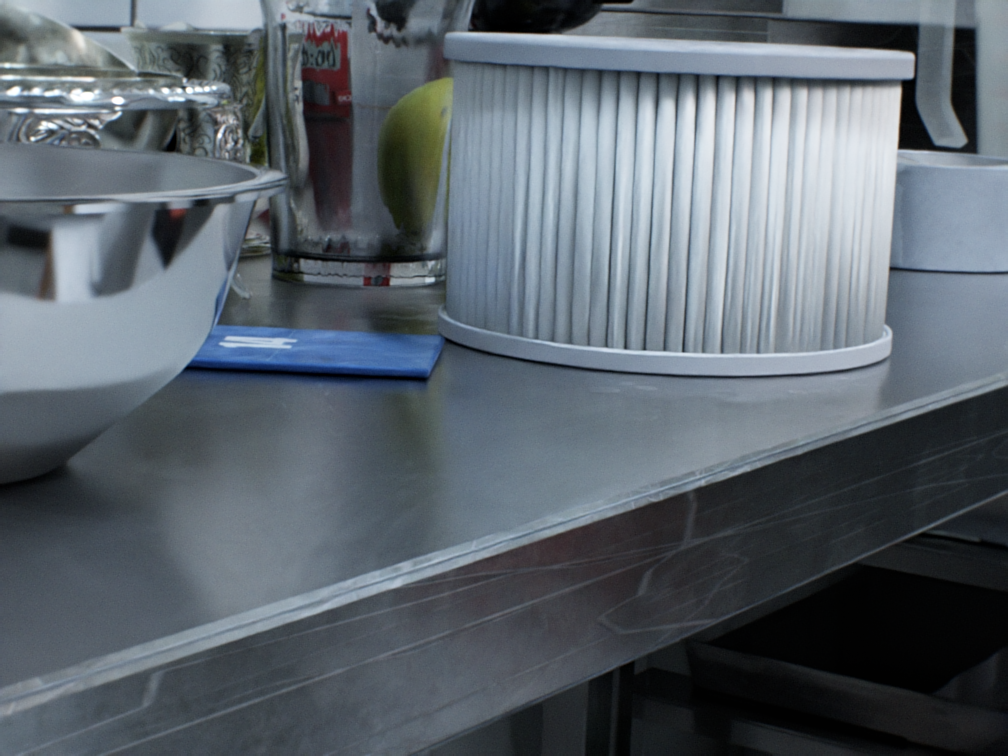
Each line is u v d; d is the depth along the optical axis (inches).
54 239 15.21
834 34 53.90
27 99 24.63
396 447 19.36
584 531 17.20
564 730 59.64
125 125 26.20
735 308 23.88
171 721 13.28
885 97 24.74
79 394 16.15
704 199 23.60
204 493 17.24
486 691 16.29
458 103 25.56
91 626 13.46
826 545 21.18
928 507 23.32
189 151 32.91
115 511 16.51
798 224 23.98
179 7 45.98
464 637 15.94
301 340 24.46
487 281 24.95
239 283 28.10
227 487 17.49
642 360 23.85
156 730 13.18
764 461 19.83
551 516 16.96
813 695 62.08
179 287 16.41
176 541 15.67
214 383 22.22
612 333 23.99
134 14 44.91
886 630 67.95
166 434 19.51
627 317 23.98
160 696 13.17
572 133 23.84
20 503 16.64
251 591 14.43
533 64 23.84
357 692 14.89
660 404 22.05
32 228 15.07
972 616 69.96
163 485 17.46
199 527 16.12
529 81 24.14
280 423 20.24
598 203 23.82
